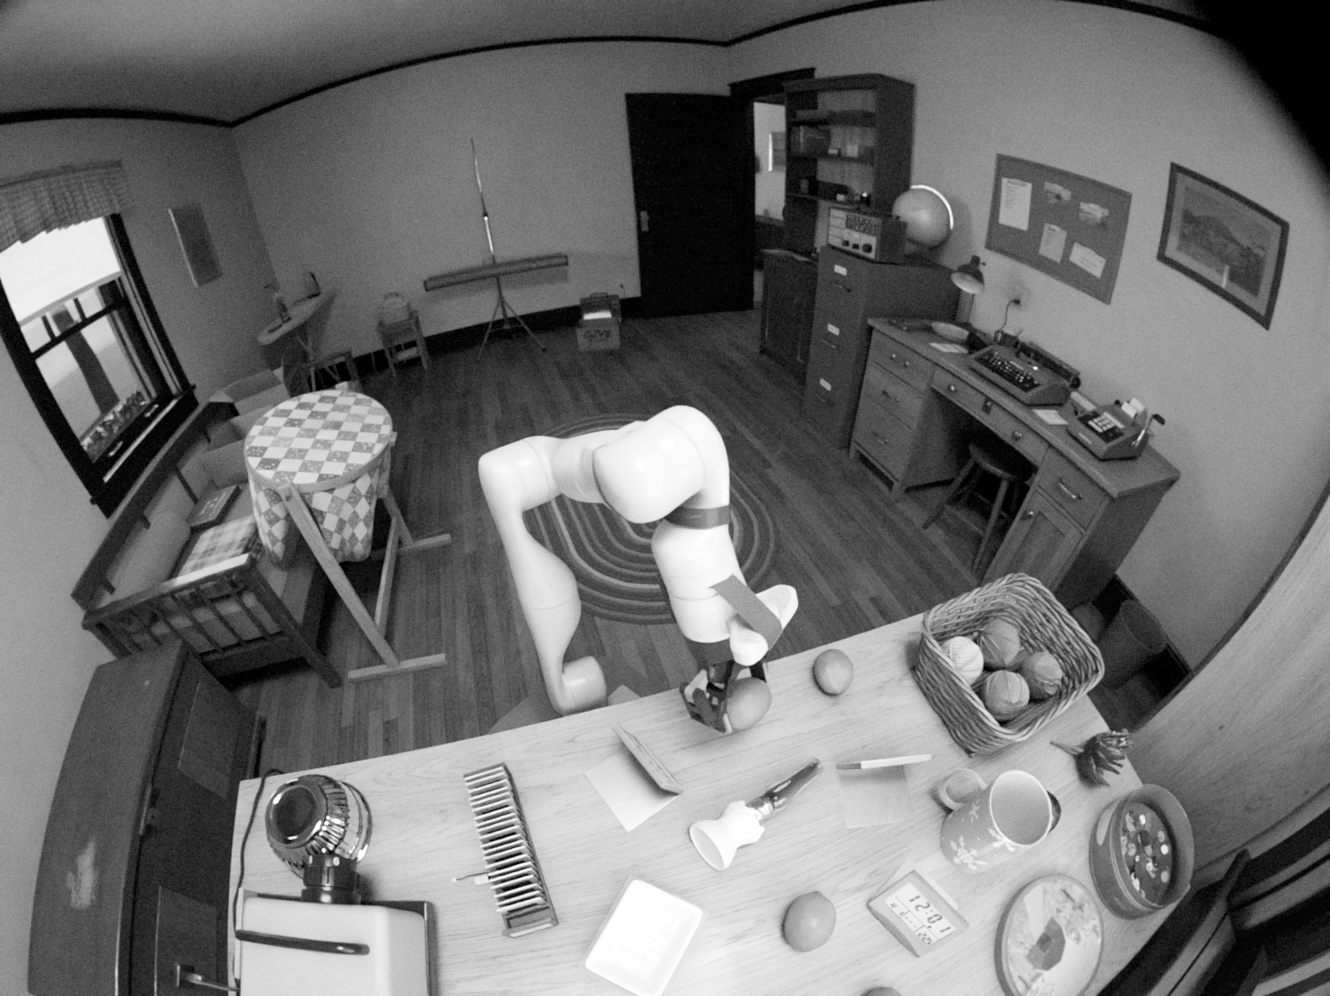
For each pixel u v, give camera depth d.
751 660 0.417
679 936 0.461
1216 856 0.305
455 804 0.625
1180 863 0.327
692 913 0.470
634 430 0.376
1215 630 0.912
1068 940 0.353
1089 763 0.476
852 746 0.617
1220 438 0.756
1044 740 0.558
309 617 1.574
